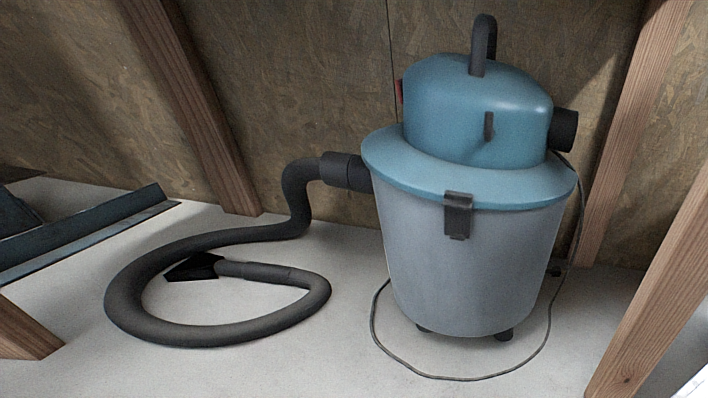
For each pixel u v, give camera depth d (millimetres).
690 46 744
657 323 522
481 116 453
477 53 438
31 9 712
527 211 512
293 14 706
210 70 772
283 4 696
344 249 947
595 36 731
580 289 1017
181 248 783
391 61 760
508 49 745
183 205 961
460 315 634
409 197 481
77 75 783
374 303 801
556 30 724
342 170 595
